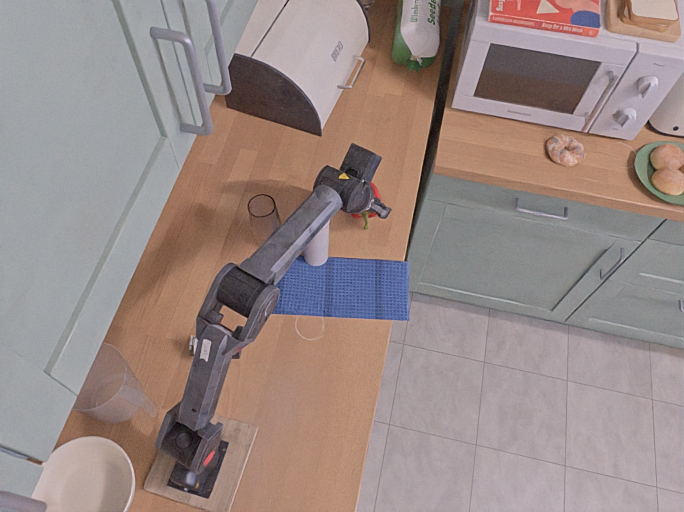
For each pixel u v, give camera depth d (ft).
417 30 4.642
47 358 1.564
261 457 3.350
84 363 1.724
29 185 1.334
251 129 4.592
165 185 2.044
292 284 3.905
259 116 4.633
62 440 3.367
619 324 6.323
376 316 3.803
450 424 6.425
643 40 3.923
